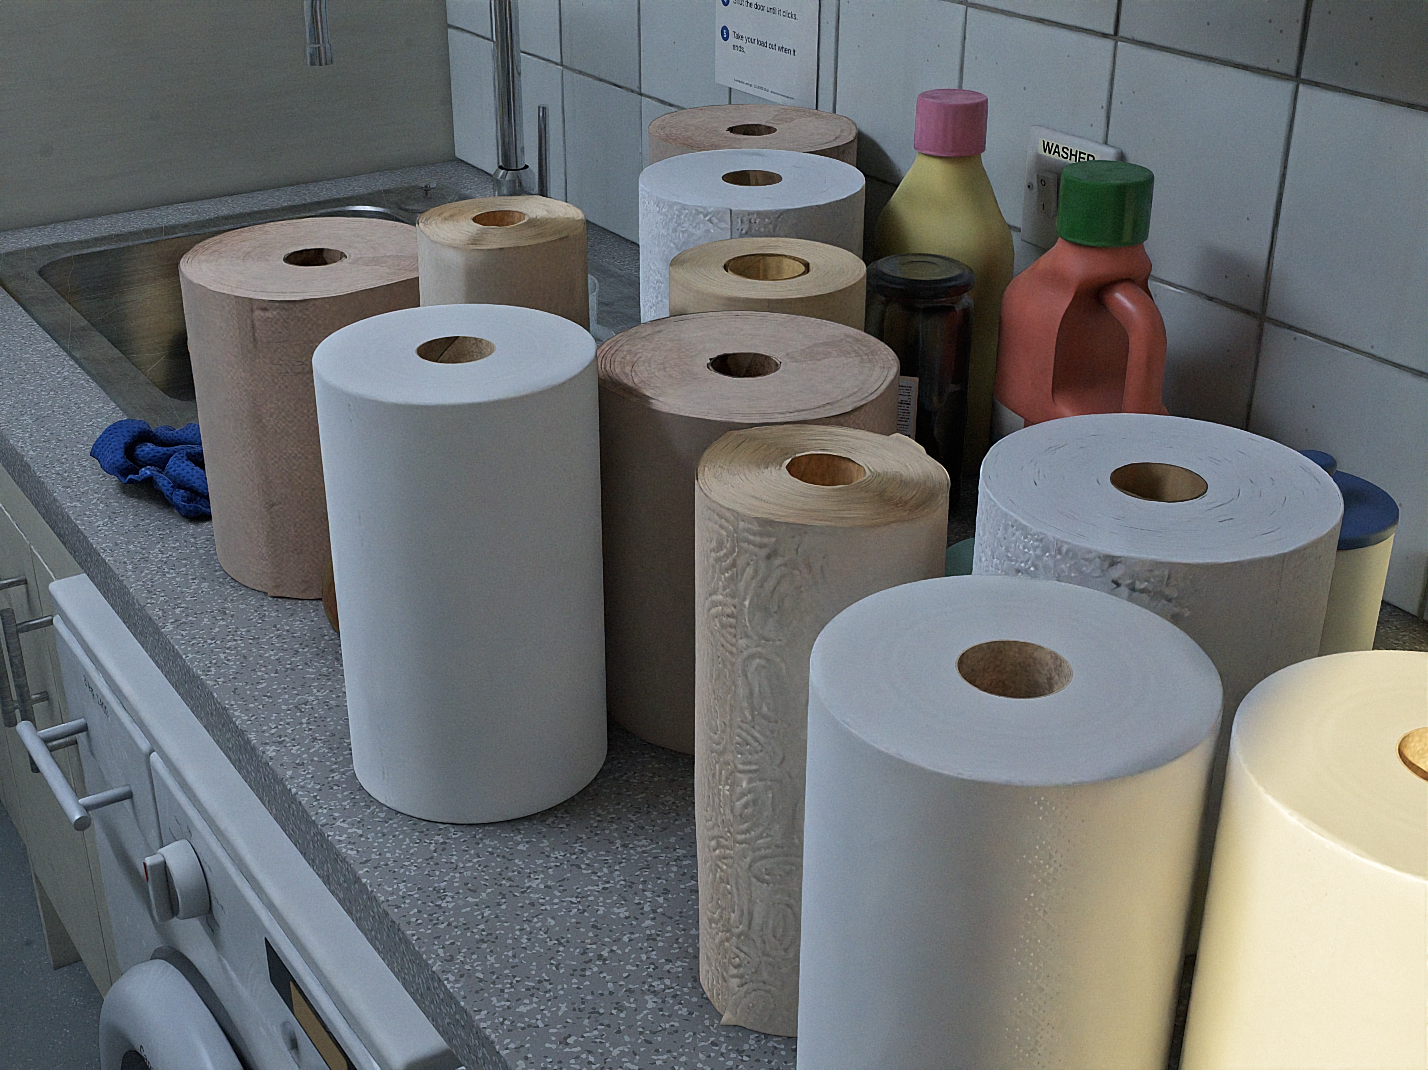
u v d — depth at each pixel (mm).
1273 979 556
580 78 1822
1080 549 754
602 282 1700
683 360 968
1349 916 525
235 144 1958
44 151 1849
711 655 730
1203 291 1202
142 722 1136
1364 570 1007
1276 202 1134
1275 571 749
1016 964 580
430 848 908
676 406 907
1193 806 582
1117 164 1131
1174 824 576
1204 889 818
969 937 578
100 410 1422
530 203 1057
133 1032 1189
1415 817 533
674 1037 786
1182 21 1160
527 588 875
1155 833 570
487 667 886
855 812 587
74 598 1269
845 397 919
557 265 1006
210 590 1154
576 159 1871
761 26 1538
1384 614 1128
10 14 1781
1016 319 1168
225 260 1116
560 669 909
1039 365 1154
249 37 1922
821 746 599
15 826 2317
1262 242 1150
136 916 1333
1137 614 644
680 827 925
